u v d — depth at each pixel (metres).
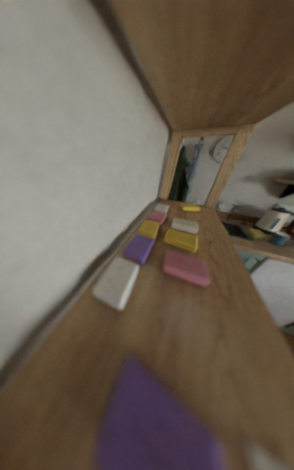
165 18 0.107
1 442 0.083
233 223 1.160
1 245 0.090
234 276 0.213
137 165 0.286
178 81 0.189
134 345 0.130
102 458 0.071
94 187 0.168
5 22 0.065
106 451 0.072
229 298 0.178
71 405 0.097
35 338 0.144
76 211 0.149
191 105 0.265
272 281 0.878
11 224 0.092
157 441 0.075
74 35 0.096
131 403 0.087
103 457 0.071
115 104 0.161
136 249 0.241
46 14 0.079
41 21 0.078
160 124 0.362
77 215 0.153
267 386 0.108
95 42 0.113
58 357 0.120
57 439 0.085
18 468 0.077
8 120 0.076
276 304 0.946
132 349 0.127
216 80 0.184
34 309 0.132
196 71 0.167
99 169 0.167
